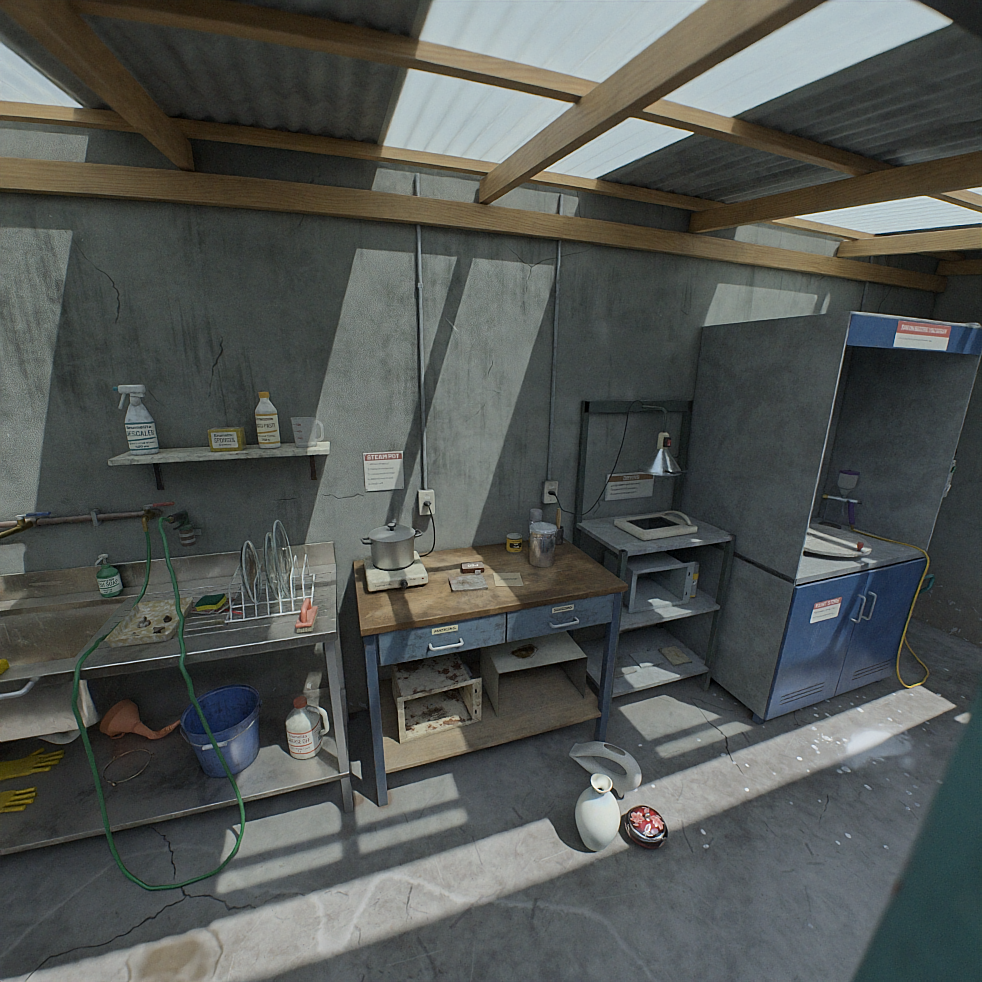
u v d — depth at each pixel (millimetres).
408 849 1642
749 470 2180
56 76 1118
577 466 2366
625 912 1439
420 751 1862
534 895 1492
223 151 1549
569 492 2392
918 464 2308
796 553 1975
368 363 1900
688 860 1601
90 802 1559
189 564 1866
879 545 2379
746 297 2433
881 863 1564
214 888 1488
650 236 2110
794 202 1682
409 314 1901
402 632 1611
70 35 760
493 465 2210
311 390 1855
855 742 2117
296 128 1488
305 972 1273
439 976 1273
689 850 1637
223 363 1726
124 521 1755
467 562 2035
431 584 1878
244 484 1866
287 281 1723
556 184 1846
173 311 1629
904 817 1734
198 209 1571
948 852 333
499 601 1744
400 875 1551
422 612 1659
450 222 1815
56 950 1283
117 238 1518
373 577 1800
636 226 2075
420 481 2111
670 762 2028
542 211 1963
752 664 2242
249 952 1315
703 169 1674
